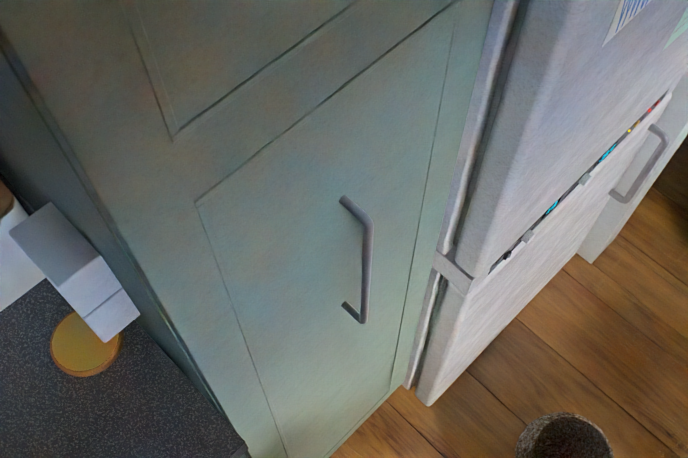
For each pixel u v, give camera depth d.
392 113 0.649
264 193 0.568
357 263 0.856
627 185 1.658
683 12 0.927
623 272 1.962
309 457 1.430
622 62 0.853
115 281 0.682
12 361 0.890
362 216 0.678
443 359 1.428
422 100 0.681
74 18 0.324
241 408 0.888
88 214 0.514
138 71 0.376
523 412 1.777
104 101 0.372
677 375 1.825
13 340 0.903
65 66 0.338
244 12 0.408
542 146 0.829
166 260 0.523
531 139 0.776
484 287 1.178
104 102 0.373
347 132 0.607
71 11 0.321
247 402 0.891
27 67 0.323
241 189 0.537
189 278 0.567
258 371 0.837
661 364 1.839
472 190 0.946
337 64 0.522
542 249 1.399
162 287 0.544
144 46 0.365
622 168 1.501
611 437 1.750
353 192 0.703
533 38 0.665
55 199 0.647
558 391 1.803
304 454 1.373
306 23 0.460
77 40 0.334
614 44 0.769
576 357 1.845
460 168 0.909
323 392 1.157
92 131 0.380
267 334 0.784
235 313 0.676
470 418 1.768
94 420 0.856
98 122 0.379
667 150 1.498
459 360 1.571
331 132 0.585
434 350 1.429
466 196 0.968
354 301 0.951
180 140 0.442
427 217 0.948
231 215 0.551
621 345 1.862
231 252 0.592
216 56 0.415
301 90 0.508
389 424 1.760
